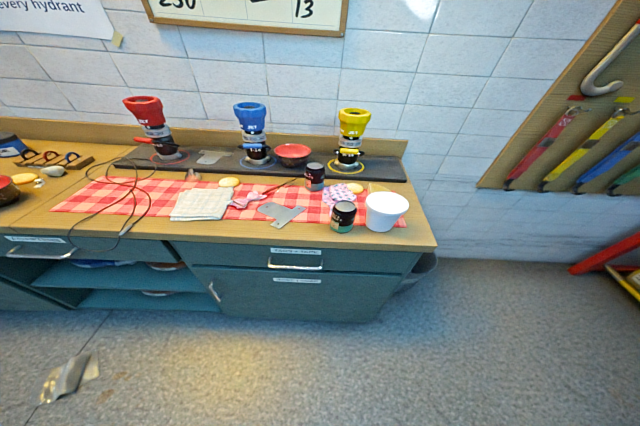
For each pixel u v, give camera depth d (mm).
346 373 1093
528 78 783
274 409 985
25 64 790
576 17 667
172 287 996
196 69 783
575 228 1373
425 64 756
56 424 926
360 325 1264
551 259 1638
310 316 1146
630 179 1025
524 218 1316
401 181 871
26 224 633
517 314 1357
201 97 853
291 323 1253
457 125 910
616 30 672
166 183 801
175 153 880
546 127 889
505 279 1536
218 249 697
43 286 985
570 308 1406
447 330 1267
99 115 914
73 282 992
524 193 1172
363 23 681
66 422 932
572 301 1442
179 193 761
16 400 973
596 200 1198
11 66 796
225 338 1180
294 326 1242
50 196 723
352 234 666
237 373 1071
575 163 1008
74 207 689
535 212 1276
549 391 1089
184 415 960
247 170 853
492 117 883
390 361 1140
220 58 756
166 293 1220
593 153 970
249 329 1218
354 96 837
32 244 699
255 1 644
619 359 1211
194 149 954
